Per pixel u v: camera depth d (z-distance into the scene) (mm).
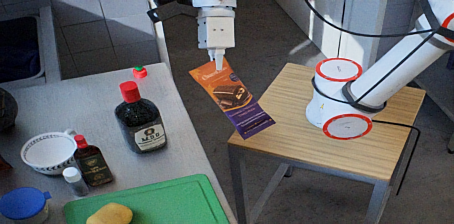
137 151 1238
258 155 1526
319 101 1420
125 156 1251
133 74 1477
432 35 1114
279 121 1584
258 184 2290
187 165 1238
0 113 1183
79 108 1367
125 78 1463
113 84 1443
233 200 2221
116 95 1410
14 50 1771
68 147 1214
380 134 1560
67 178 1099
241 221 1901
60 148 1220
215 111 2616
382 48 2547
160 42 2103
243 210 1826
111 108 1372
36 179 1186
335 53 2909
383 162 1479
